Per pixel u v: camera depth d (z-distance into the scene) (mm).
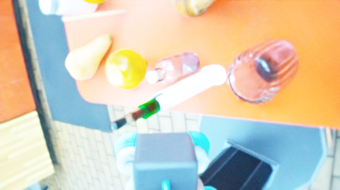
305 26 334
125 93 585
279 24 354
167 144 150
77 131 2449
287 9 341
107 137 2189
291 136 1012
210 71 417
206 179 976
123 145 222
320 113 354
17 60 2449
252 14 373
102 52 552
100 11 557
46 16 2217
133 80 462
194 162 134
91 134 2320
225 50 417
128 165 213
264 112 408
